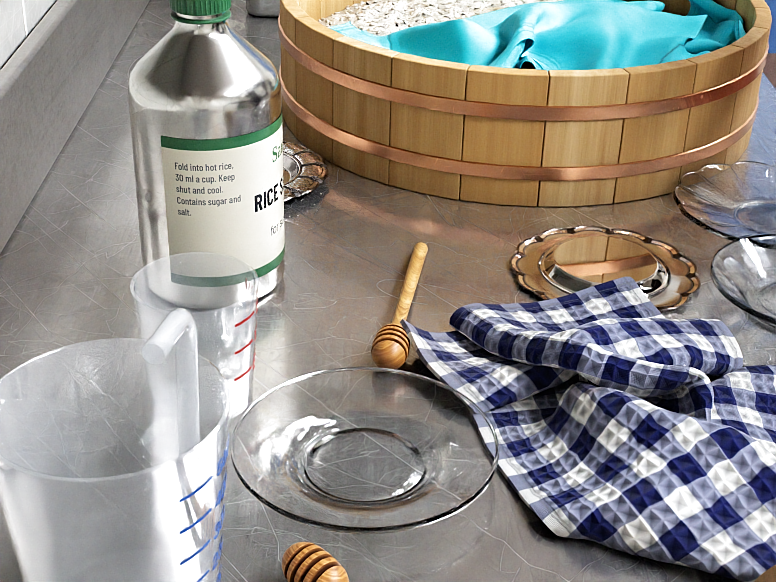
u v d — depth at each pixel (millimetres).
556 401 697
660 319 715
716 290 820
